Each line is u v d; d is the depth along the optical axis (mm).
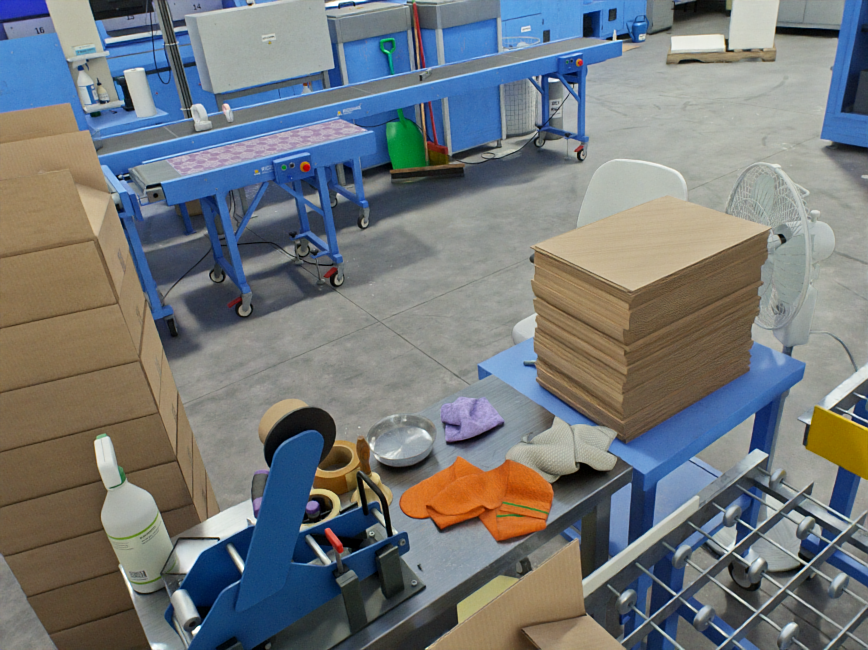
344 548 1262
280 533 986
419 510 1329
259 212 5337
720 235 1518
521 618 941
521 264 4147
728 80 7588
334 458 1464
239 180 3596
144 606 1199
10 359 1477
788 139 5686
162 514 1770
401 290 3998
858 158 5163
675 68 8339
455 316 3683
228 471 2779
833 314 3366
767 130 5942
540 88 5809
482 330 3535
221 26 4625
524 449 1373
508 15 7824
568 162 5692
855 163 5080
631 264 1438
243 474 2755
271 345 3598
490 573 1224
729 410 1597
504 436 1499
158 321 3942
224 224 3647
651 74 8180
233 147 3878
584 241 1554
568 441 1378
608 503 1436
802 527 1304
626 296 1360
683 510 1309
